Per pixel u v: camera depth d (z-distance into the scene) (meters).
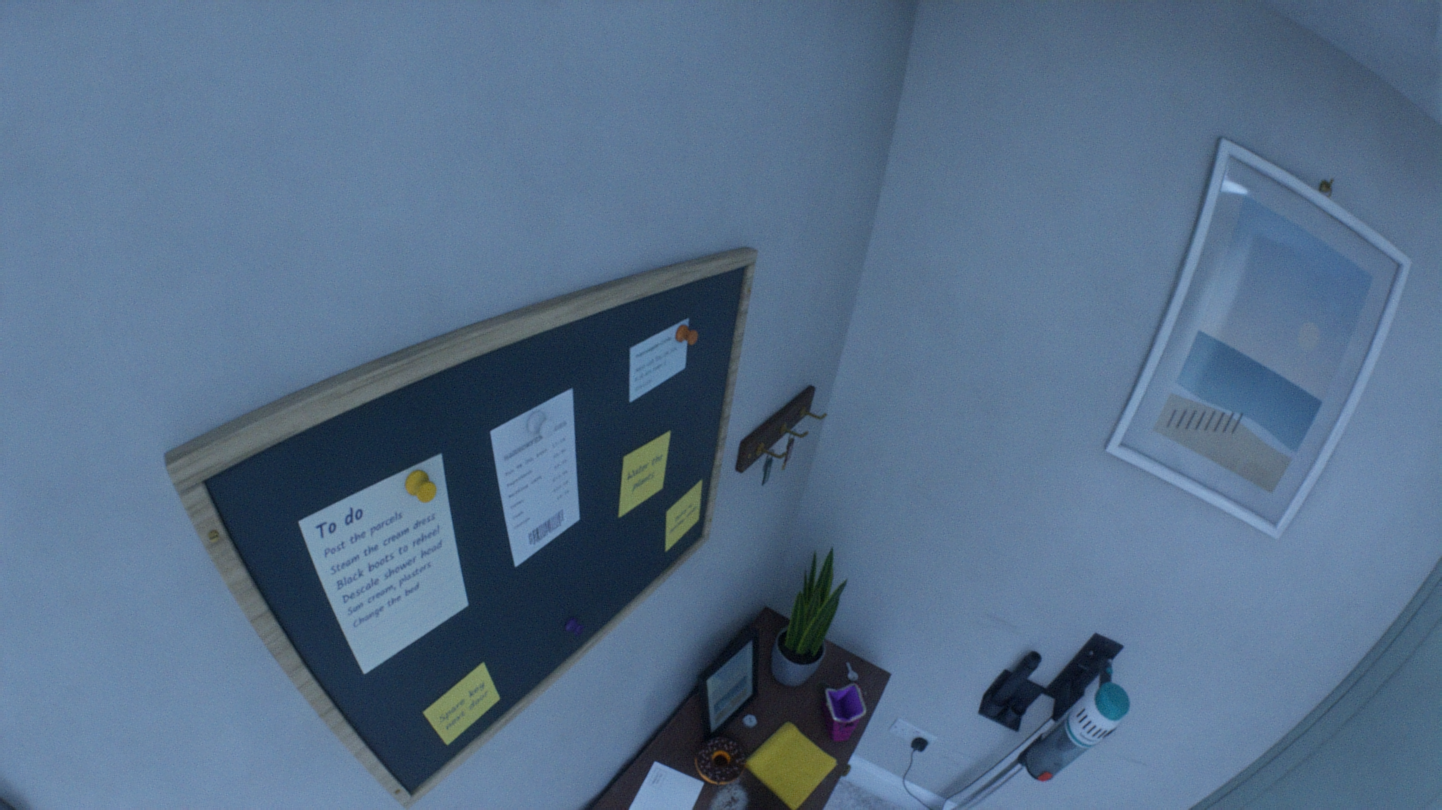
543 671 0.529
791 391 0.906
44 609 0.099
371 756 0.323
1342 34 0.269
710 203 0.486
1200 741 0.859
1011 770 1.063
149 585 0.161
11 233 0.064
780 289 0.703
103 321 0.118
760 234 0.595
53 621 0.104
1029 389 0.901
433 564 0.340
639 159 0.381
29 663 0.085
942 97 0.783
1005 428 0.955
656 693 0.944
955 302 0.924
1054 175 0.733
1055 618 1.022
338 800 0.316
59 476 0.108
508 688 0.480
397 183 0.231
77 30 0.055
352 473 0.260
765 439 0.844
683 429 0.596
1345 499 0.543
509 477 0.381
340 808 0.319
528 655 0.492
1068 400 0.863
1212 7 0.436
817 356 0.957
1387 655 0.450
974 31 0.698
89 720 0.118
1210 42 0.470
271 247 0.184
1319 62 0.346
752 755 0.983
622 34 0.306
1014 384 0.915
